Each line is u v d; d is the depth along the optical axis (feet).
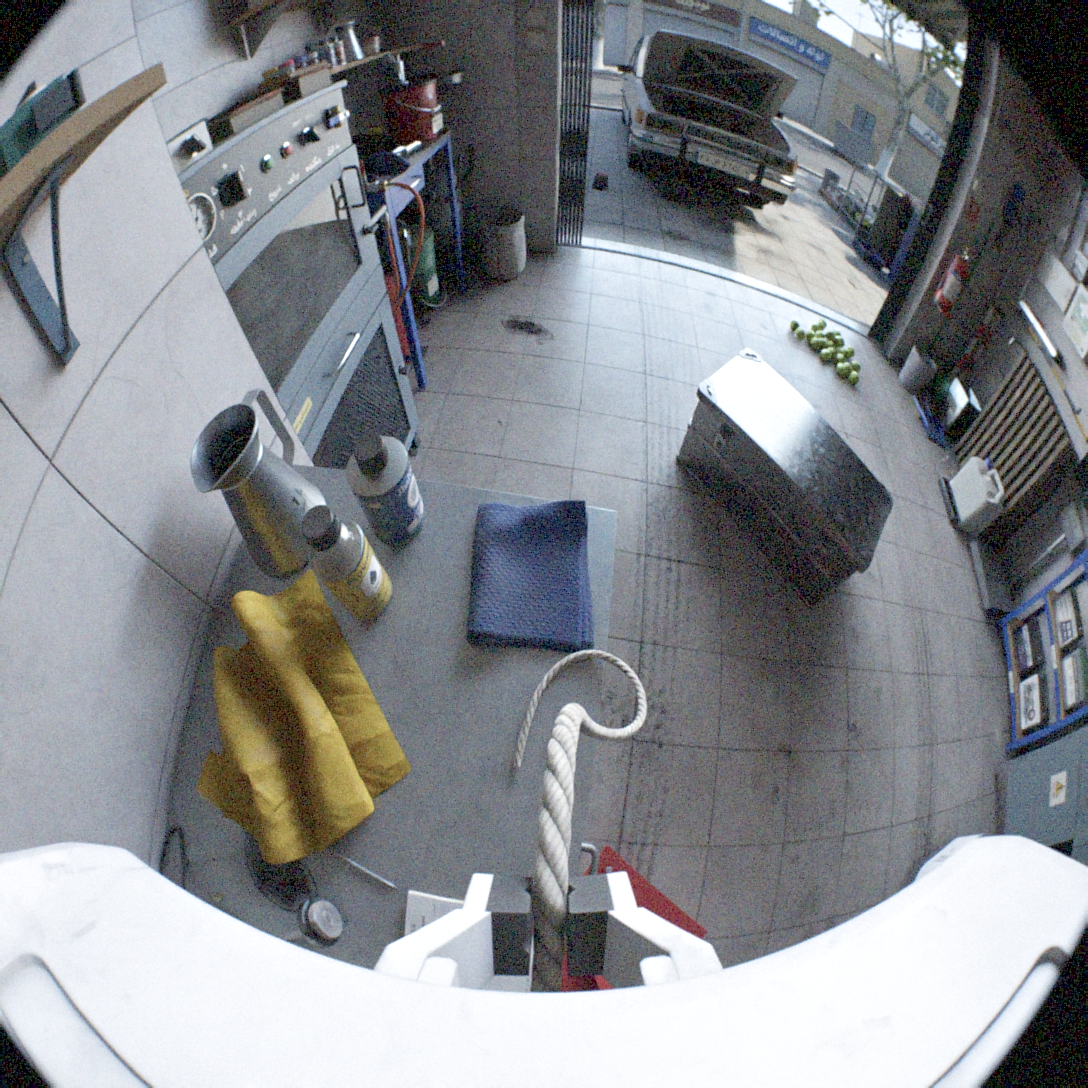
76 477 0.769
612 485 5.113
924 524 4.800
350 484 1.392
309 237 3.072
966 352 4.789
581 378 5.903
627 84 10.025
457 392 5.836
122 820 0.910
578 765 1.309
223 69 1.769
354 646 1.493
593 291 6.902
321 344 2.782
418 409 5.725
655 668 4.181
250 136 1.391
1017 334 3.119
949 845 2.455
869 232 9.387
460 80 4.077
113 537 0.964
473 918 0.222
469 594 1.570
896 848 2.935
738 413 4.119
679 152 7.970
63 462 0.705
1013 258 2.463
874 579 4.458
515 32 3.789
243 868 1.120
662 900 3.163
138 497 1.066
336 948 1.025
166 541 1.236
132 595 1.072
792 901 2.975
